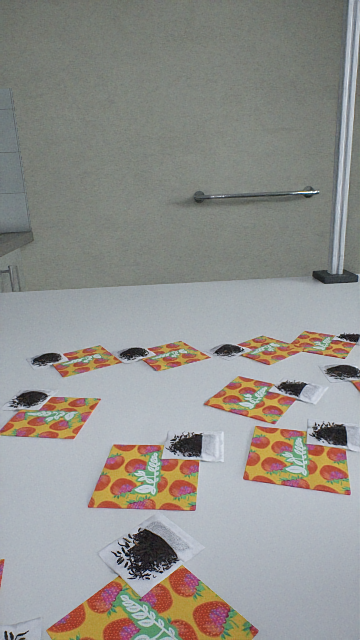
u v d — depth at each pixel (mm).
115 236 1793
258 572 203
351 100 679
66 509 248
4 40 1561
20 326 586
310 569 204
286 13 1600
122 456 293
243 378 400
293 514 237
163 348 481
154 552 211
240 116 1692
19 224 1744
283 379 396
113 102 1646
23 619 186
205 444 296
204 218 1798
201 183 1756
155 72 1626
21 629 181
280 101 1687
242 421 331
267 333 518
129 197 1752
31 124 1648
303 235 1848
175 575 202
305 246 1863
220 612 184
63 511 247
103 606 189
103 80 1622
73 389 396
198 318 587
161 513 242
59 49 1582
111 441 313
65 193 1729
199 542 222
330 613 183
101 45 1588
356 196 1816
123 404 365
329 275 752
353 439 296
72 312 642
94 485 267
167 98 1655
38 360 462
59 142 1673
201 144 1712
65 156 1689
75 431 325
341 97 680
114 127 1672
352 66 665
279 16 1601
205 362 443
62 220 1759
